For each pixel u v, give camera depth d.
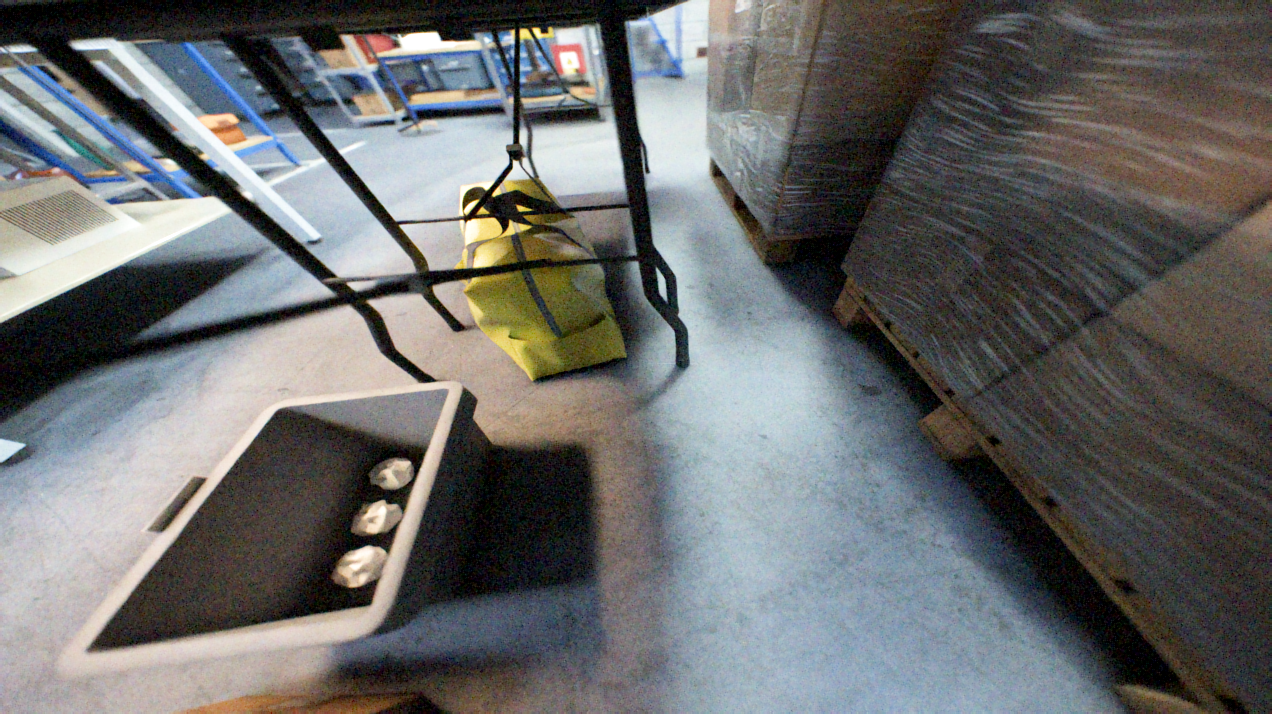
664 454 0.684
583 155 2.363
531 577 0.542
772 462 0.659
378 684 0.461
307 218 1.768
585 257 0.744
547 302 0.662
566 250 0.704
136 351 0.175
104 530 0.635
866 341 0.885
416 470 0.684
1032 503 0.487
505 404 0.800
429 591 0.446
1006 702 0.418
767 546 0.555
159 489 0.690
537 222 0.930
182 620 0.402
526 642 0.484
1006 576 0.509
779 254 1.157
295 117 0.551
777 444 0.686
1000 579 0.506
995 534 0.549
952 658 0.448
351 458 0.647
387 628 0.355
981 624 0.471
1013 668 0.438
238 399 0.859
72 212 1.039
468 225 0.876
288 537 0.520
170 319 1.145
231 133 2.273
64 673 0.326
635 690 0.443
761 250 1.194
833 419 0.721
